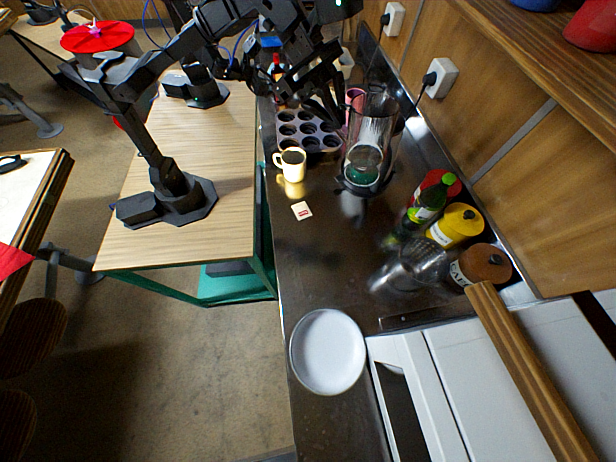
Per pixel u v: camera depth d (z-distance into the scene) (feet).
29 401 2.699
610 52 0.986
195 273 4.923
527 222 1.723
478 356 0.966
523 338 0.886
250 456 3.534
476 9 1.194
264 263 4.575
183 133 3.121
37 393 3.858
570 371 0.950
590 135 1.306
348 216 2.309
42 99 7.565
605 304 1.088
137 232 2.387
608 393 0.917
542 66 0.941
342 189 2.472
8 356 2.877
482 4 1.229
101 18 9.586
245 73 2.358
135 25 9.971
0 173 3.038
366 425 1.525
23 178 3.010
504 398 0.899
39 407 3.771
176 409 3.812
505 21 1.133
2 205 2.805
